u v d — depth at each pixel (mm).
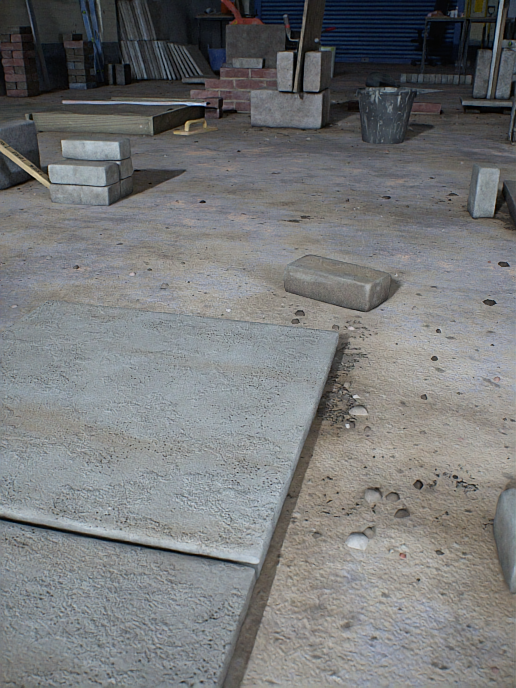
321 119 3880
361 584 693
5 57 5714
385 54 12367
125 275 1566
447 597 677
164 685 546
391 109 3297
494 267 1630
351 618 653
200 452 851
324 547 743
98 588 642
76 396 980
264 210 2135
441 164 2896
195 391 995
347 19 12273
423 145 3381
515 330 1286
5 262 1653
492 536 760
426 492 833
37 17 6346
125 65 7050
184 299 1428
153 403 962
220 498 767
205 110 4346
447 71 10006
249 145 3349
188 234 1882
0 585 644
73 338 1164
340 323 1313
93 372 1049
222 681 566
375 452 912
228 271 1594
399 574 706
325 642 627
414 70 10176
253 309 1378
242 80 4584
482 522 781
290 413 939
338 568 714
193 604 625
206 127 3845
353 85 7175
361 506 808
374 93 3273
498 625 644
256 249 1755
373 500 816
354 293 1354
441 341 1239
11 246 1776
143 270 1599
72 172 2162
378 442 934
